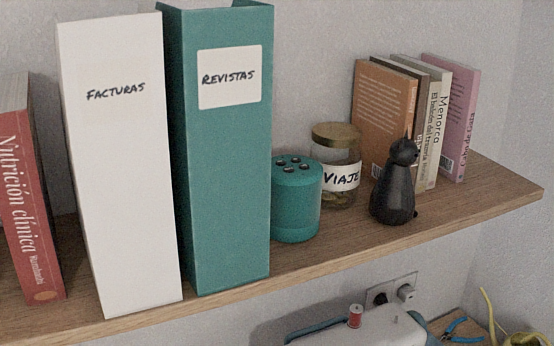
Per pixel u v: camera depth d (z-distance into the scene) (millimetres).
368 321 881
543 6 911
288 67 770
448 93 726
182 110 454
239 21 435
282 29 738
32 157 445
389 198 671
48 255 493
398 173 662
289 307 999
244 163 501
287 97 792
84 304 519
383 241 655
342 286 1048
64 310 507
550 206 1002
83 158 421
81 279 559
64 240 630
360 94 795
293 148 839
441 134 755
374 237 663
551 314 1029
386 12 811
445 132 818
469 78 744
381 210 681
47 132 636
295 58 769
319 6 749
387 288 1113
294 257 618
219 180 495
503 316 1178
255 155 503
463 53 934
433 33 877
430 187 794
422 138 736
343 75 824
